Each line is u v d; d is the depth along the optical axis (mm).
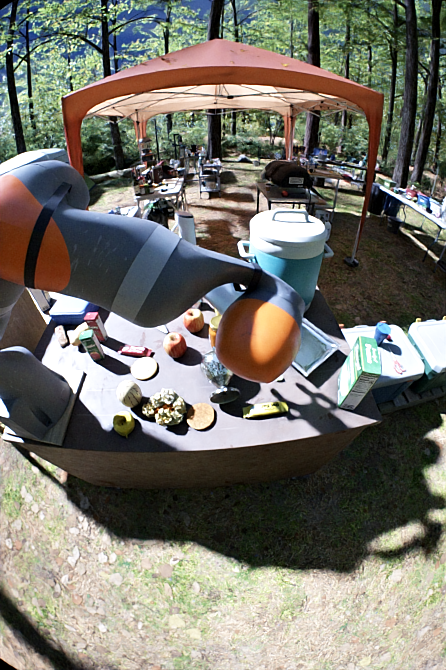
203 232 3486
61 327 883
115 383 737
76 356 809
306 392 718
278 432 634
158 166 2618
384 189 3593
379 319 2192
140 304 278
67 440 589
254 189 5313
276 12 6879
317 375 759
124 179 6813
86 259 232
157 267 268
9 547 747
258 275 351
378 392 1291
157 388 729
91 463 733
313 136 8356
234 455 709
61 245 211
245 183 5777
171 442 613
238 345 317
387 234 3757
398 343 1362
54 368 768
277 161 2656
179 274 280
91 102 1287
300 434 627
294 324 347
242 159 8718
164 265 271
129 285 263
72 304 903
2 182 166
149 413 640
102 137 9703
